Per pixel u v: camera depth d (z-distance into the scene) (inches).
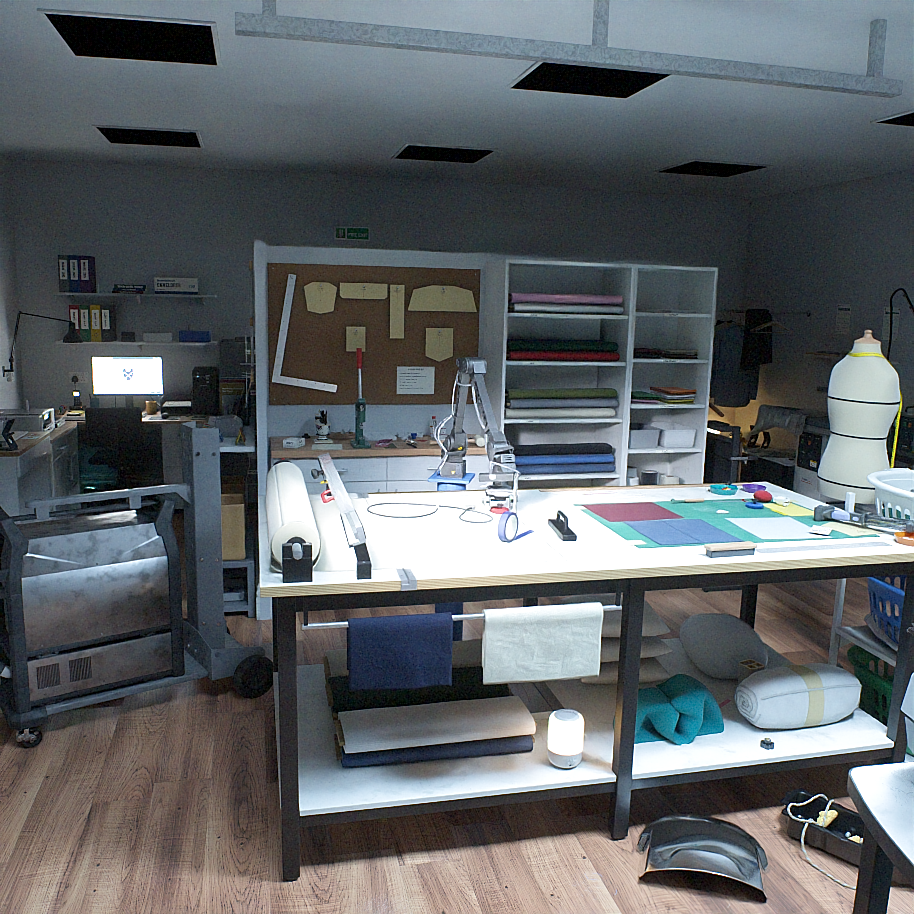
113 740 128.92
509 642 97.82
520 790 103.45
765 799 117.55
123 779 118.53
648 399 200.55
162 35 132.69
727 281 322.52
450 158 244.82
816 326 282.89
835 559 106.13
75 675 129.22
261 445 173.21
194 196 274.95
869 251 257.16
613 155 235.14
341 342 192.12
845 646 172.20
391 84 163.11
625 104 174.51
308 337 190.28
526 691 128.42
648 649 130.85
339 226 286.85
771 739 115.97
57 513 129.28
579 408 192.79
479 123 197.43
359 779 104.13
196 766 122.54
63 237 268.20
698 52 136.81
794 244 293.51
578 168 259.66
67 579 126.42
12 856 101.10
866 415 137.99
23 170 262.23
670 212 312.59
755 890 98.76
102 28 129.32
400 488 182.60
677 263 207.68
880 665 163.13
